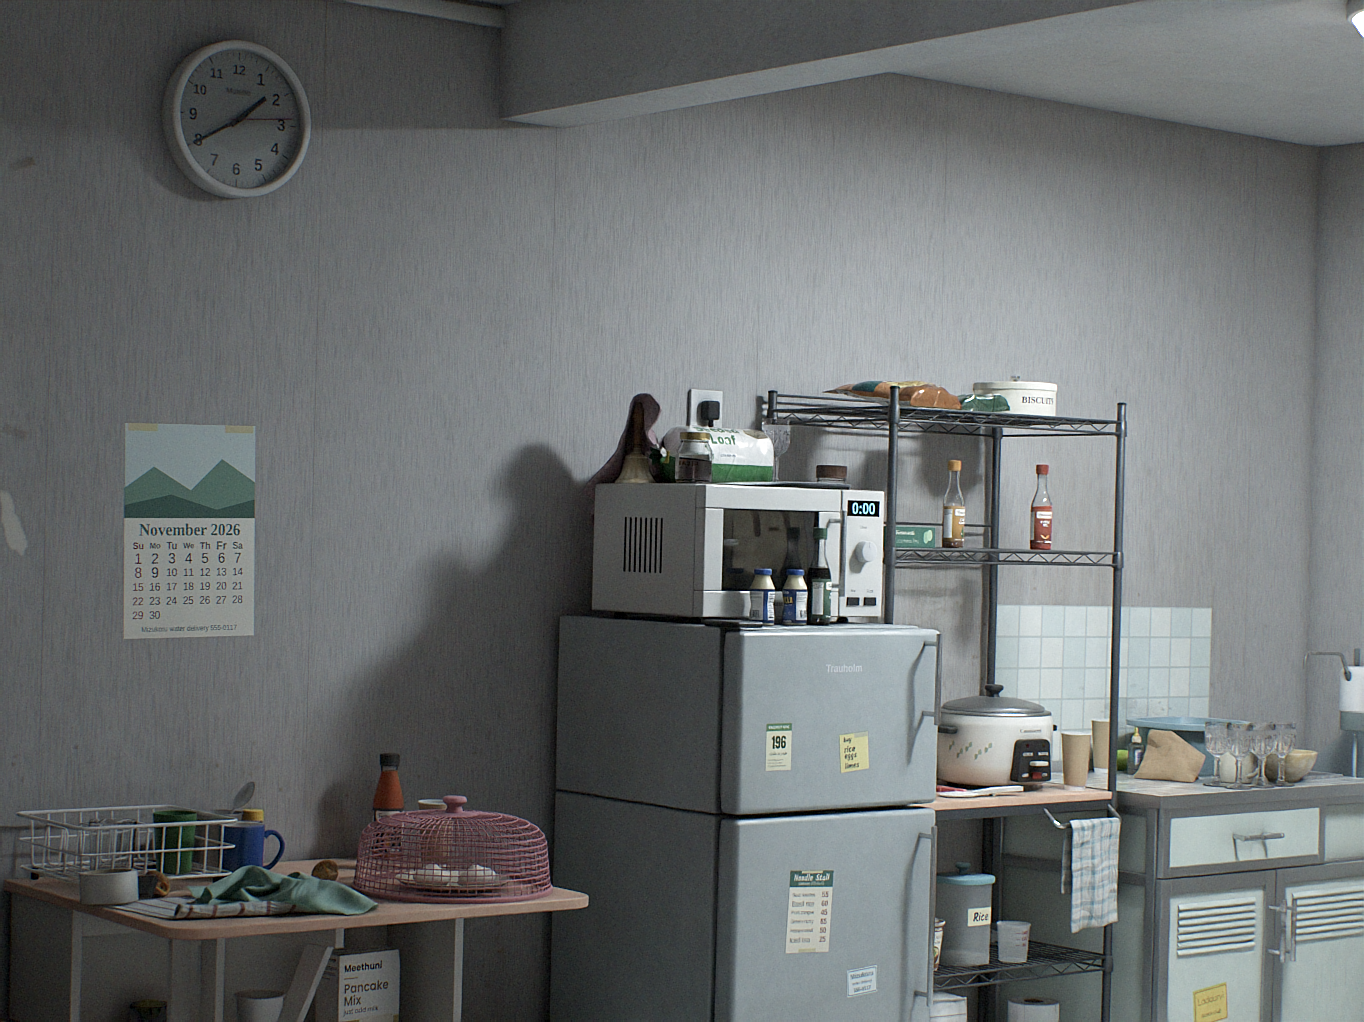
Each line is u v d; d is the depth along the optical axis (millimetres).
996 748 5590
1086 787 5750
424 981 4879
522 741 5204
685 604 4946
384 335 4994
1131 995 5659
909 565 5838
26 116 4542
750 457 5210
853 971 4950
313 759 4912
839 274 5699
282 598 4867
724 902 4791
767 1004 4822
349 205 4942
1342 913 5976
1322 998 5945
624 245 5340
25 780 4559
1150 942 5610
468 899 4383
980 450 5968
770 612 4926
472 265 5114
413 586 5042
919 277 5844
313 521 4905
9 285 4527
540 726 5230
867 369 5753
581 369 5279
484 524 5141
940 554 5861
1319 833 5919
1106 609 6232
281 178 4800
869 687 4965
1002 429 5953
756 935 4803
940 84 5876
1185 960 5654
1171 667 6376
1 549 4526
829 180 5677
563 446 5254
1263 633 6587
